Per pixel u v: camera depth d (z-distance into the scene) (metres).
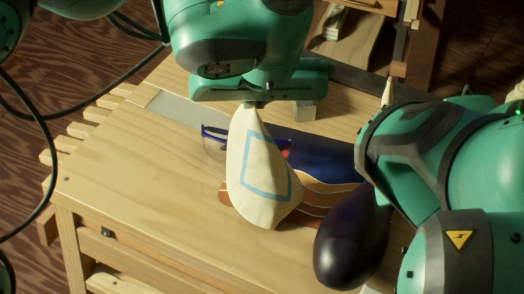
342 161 1.534
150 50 3.025
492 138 0.637
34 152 2.652
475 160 0.649
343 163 1.531
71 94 2.848
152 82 1.669
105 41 3.053
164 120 1.595
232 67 1.103
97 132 1.566
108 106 1.827
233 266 1.364
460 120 0.745
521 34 3.183
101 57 2.989
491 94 2.928
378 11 2.583
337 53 2.825
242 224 1.426
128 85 1.853
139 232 1.413
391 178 0.916
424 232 0.547
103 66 2.955
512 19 3.248
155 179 1.490
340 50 2.837
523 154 0.590
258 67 1.164
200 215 1.436
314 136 1.577
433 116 0.767
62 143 1.727
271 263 1.371
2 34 0.756
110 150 1.535
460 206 0.688
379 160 0.907
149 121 1.591
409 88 1.675
